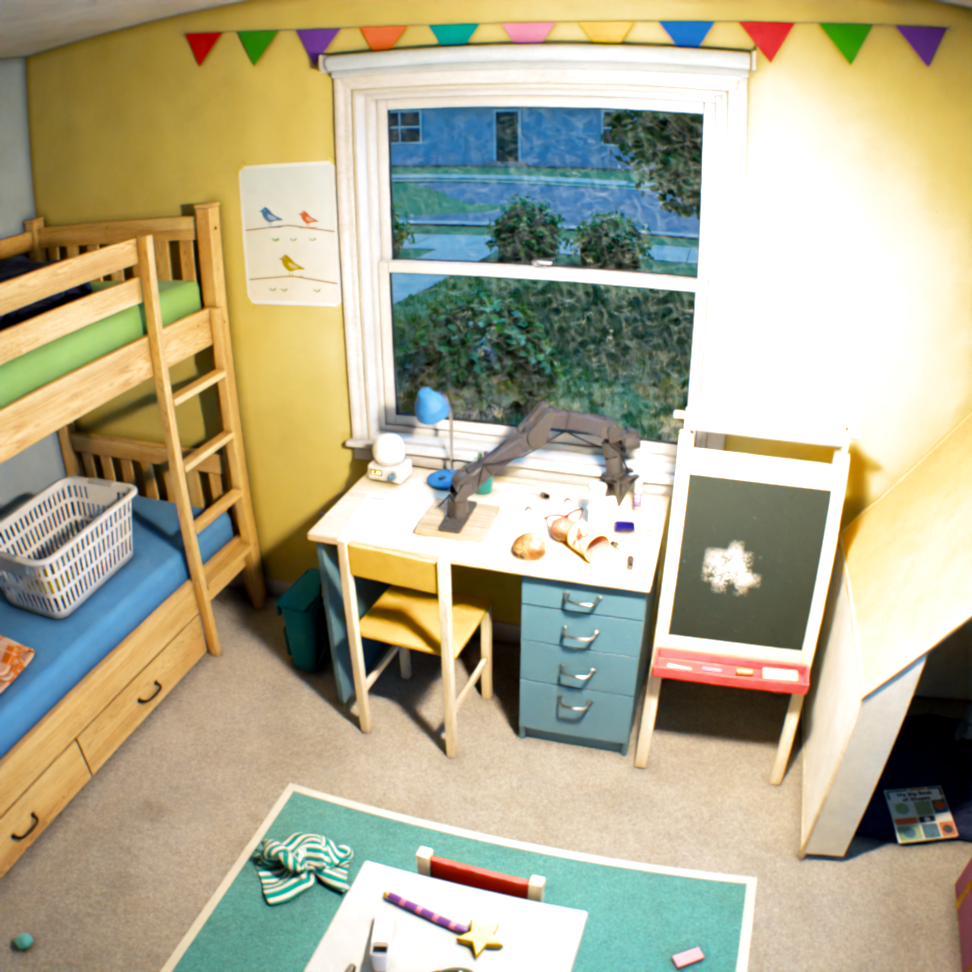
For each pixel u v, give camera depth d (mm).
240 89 2551
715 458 2280
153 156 2757
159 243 2835
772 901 1942
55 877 1958
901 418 2348
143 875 2024
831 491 2145
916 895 1862
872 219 2137
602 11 2124
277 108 2545
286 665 3006
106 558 2666
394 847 2201
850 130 2050
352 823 2285
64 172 2904
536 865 2135
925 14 1817
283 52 2452
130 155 2783
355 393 2897
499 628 3137
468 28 2251
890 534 2198
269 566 3392
